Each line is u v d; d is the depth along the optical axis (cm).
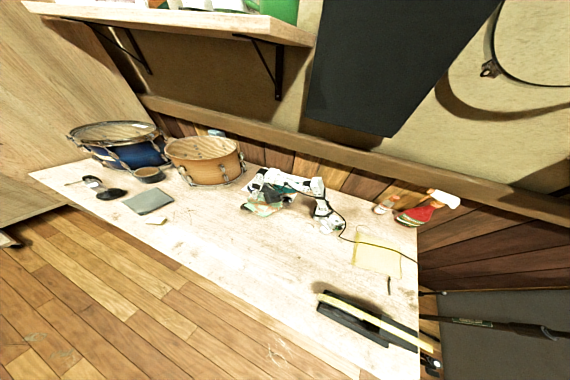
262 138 65.2
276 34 28.5
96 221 129.2
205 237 49.7
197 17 30.0
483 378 69.0
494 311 78.6
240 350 81.2
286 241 51.5
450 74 34.1
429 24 24.6
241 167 78.3
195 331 85.0
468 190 46.7
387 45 28.3
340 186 73.3
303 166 73.3
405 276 46.5
